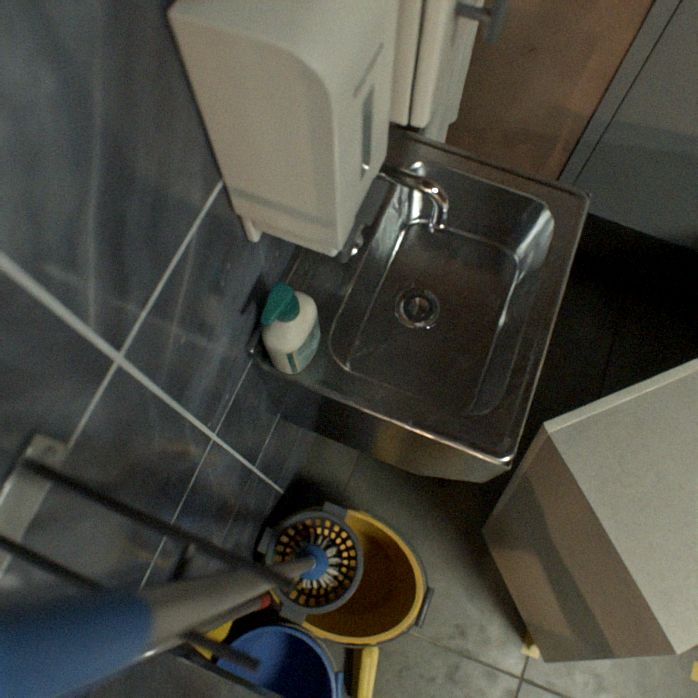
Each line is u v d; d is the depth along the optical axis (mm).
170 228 414
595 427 856
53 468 370
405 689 1385
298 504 1538
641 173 1353
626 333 1720
